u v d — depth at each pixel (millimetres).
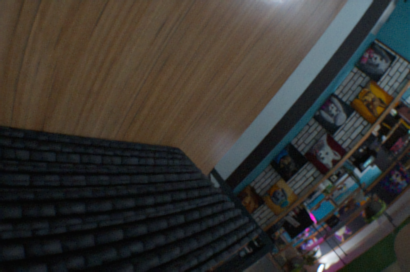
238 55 182
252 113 277
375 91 2488
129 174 143
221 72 186
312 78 2371
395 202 4931
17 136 104
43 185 92
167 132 204
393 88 2334
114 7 99
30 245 62
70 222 84
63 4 83
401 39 2261
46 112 116
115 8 100
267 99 273
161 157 191
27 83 97
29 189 82
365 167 2631
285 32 194
